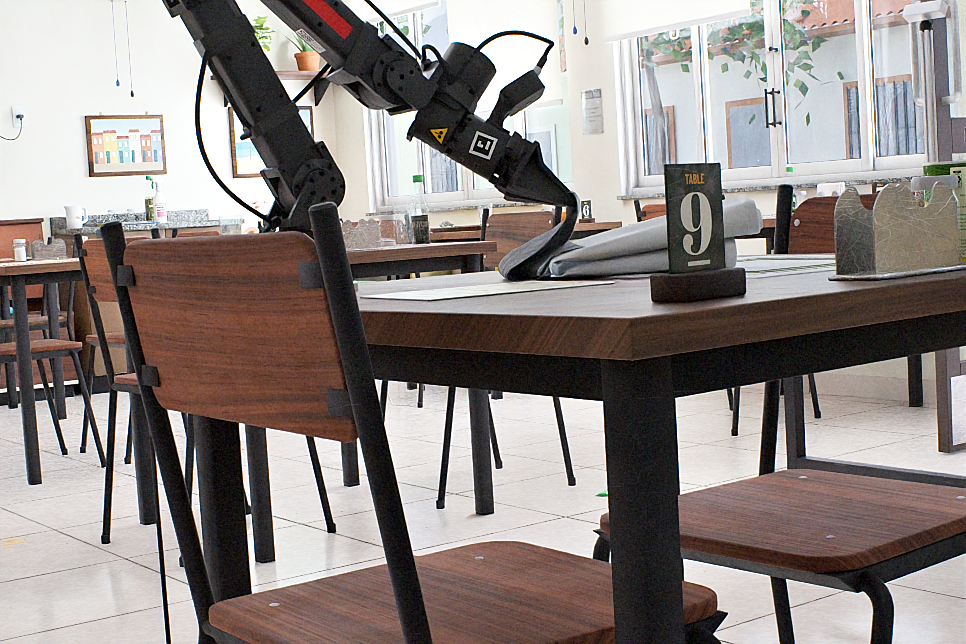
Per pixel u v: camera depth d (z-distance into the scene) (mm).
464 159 1611
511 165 1588
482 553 1601
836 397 5849
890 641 1476
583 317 1041
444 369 1259
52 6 7840
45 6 7817
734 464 4519
